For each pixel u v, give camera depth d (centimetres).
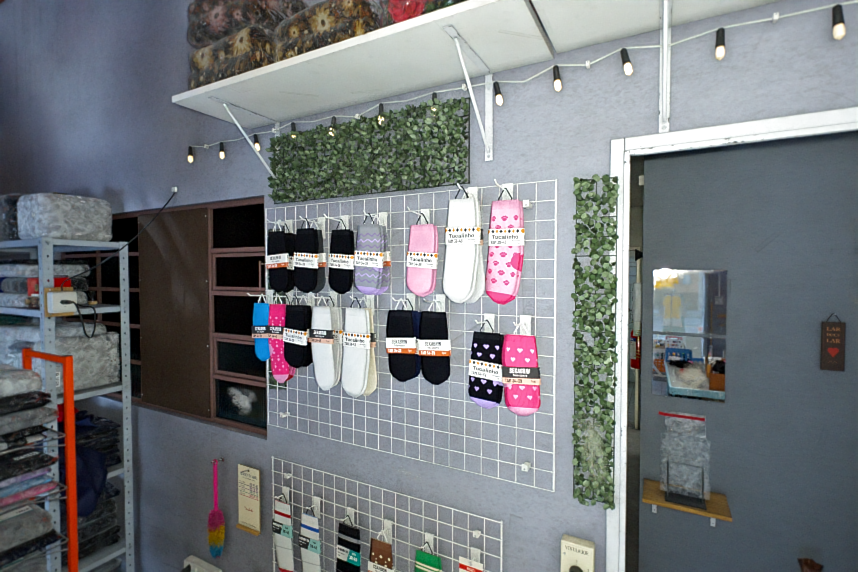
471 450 125.8
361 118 136.9
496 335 115.1
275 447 164.4
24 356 165.4
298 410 158.2
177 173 188.9
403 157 130.2
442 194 128.1
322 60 112.4
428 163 127.5
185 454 191.5
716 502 194.5
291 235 149.6
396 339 125.4
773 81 90.8
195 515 189.2
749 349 195.7
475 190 119.3
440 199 128.5
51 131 243.0
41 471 146.8
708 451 204.2
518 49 106.9
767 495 194.0
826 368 182.0
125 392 203.4
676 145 98.6
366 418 143.6
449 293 115.1
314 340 140.5
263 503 168.4
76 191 231.4
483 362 116.7
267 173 162.6
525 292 117.0
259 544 170.1
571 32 101.5
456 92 125.1
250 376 175.5
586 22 97.5
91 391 191.4
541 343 115.3
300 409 157.7
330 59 111.9
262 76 121.6
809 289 185.2
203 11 135.3
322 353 139.2
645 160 213.6
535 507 117.3
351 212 144.3
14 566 147.0
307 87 128.8
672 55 99.3
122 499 217.4
